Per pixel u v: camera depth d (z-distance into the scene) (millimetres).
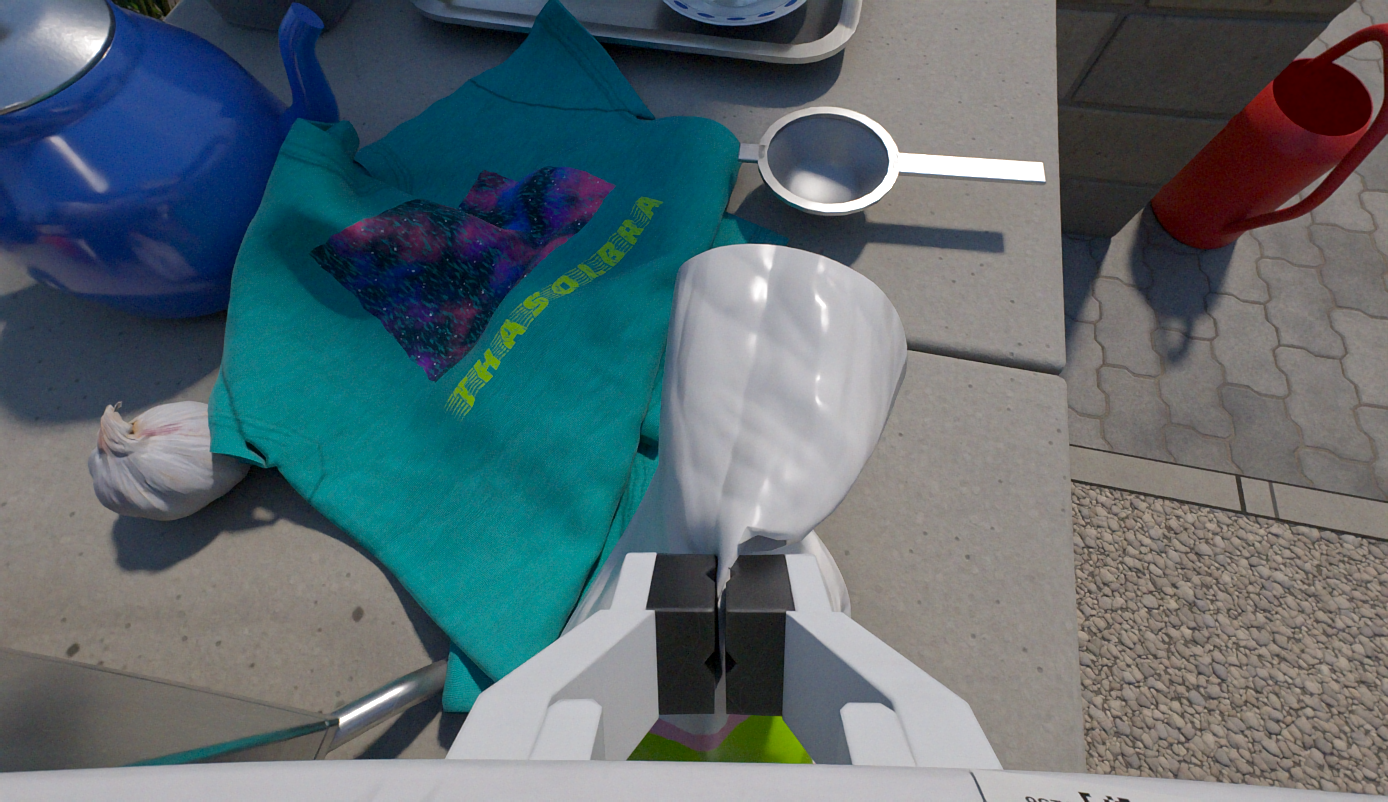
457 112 355
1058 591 239
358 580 250
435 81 375
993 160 295
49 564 257
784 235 317
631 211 296
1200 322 1093
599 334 252
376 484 260
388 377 282
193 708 173
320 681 234
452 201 328
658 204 295
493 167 334
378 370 281
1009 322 291
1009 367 288
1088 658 871
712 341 109
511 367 256
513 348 259
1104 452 995
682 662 80
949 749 55
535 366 254
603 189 301
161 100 242
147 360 297
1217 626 885
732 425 100
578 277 277
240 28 399
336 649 239
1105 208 1105
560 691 63
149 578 253
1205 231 1119
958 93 356
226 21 402
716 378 106
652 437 258
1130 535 941
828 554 210
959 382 278
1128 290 1126
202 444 241
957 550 247
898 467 262
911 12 388
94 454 234
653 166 312
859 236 315
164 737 147
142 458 231
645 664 77
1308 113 1067
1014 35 375
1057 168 332
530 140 345
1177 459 989
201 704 178
